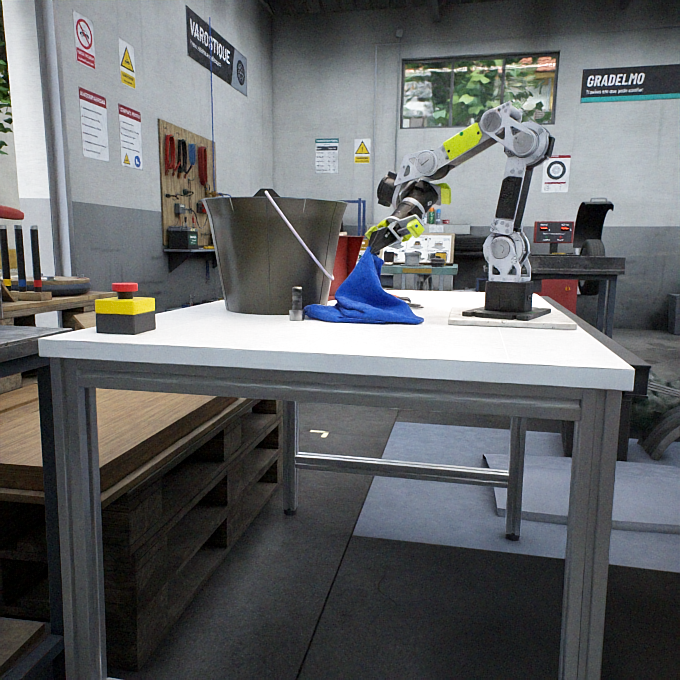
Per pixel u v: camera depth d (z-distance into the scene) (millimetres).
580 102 7012
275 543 1975
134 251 4597
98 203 4128
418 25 7222
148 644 1429
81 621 996
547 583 1770
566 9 6906
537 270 3952
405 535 2041
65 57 3754
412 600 1672
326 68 7496
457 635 1529
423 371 807
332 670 1399
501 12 7034
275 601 1659
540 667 1423
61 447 955
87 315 2249
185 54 5299
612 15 6830
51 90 3599
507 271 1181
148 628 1425
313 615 1600
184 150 5234
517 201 1165
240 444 1959
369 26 7329
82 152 3941
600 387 763
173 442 1559
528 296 1195
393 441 3009
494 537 2039
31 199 3675
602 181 7094
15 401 1783
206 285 5910
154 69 4793
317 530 2067
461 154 1213
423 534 2050
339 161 7633
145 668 1402
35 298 2222
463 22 7125
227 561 1862
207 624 1559
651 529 2105
